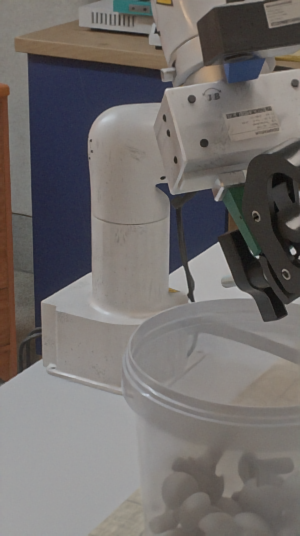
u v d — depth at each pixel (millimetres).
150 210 1155
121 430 1123
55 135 2739
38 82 2714
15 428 1124
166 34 857
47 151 2765
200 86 824
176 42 847
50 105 2719
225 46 753
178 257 2684
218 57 766
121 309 1187
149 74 2568
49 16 3386
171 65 857
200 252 2652
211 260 1542
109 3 2782
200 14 838
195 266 1522
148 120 1134
